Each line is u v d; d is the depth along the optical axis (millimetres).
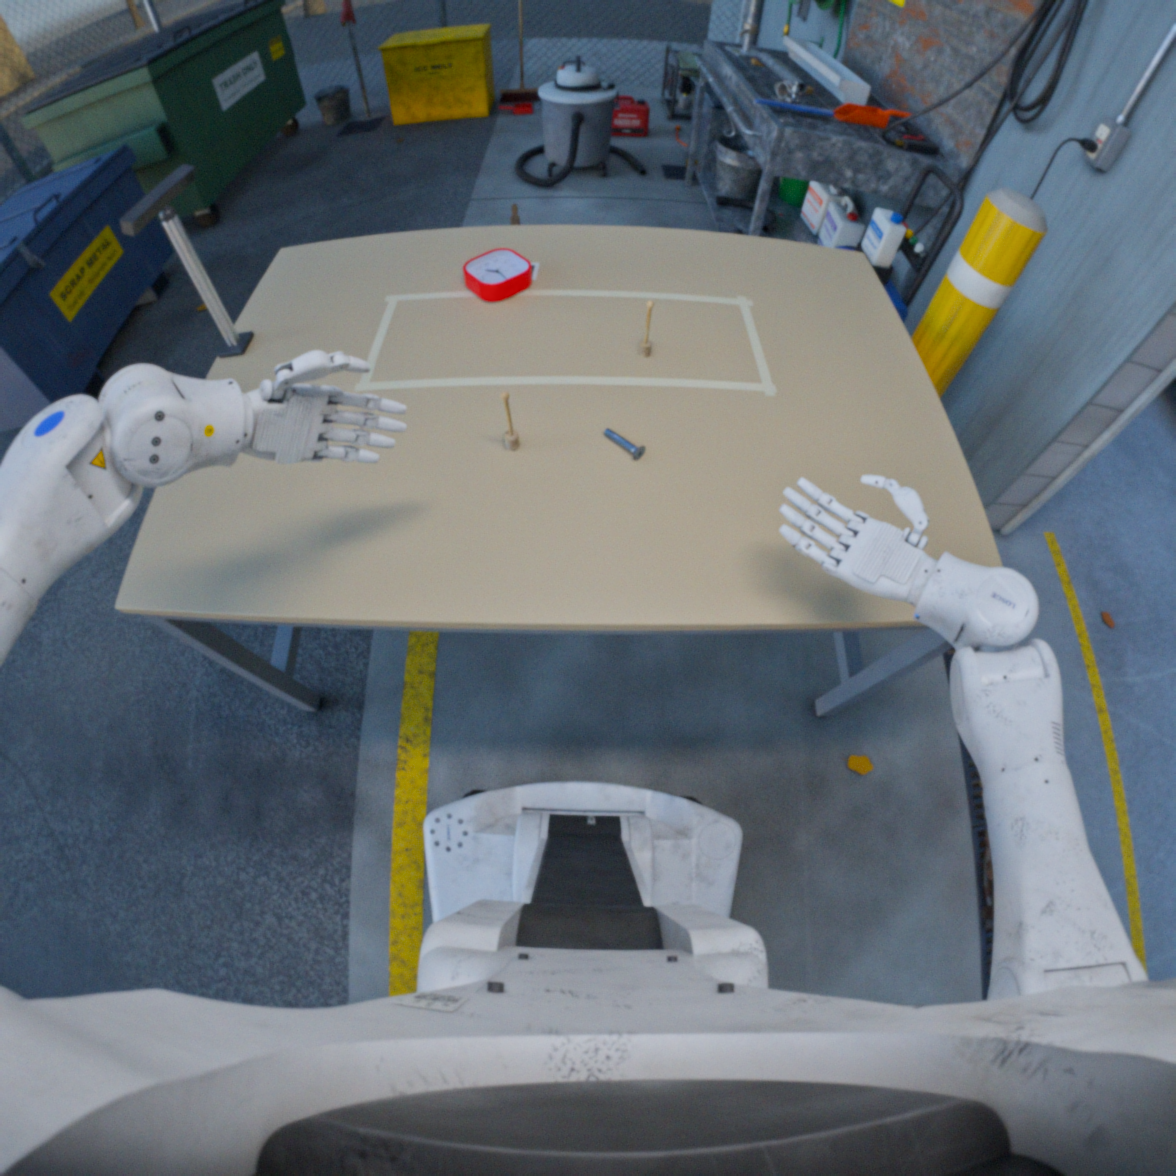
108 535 349
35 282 1370
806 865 1167
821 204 1989
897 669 954
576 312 936
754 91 1427
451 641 1410
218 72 1983
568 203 2394
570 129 2261
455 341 899
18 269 1257
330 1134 52
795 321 950
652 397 845
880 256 1286
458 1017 107
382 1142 52
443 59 2615
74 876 1037
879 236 1252
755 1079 82
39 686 1275
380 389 848
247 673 991
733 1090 77
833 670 1390
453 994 134
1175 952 939
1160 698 1322
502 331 911
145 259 1979
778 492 771
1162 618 1461
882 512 762
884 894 1124
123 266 1842
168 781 1196
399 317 931
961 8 1035
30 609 281
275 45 2395
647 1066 95
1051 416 1161
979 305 910
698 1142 56
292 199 2524
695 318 938
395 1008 107
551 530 735
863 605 694
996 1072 57
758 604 693
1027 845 305
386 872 1145
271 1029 71
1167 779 1194
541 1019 113
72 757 1190
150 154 1822
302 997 985
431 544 722
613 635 1427
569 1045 97
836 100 1499
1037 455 1235
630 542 729
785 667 1394
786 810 1229
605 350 892
